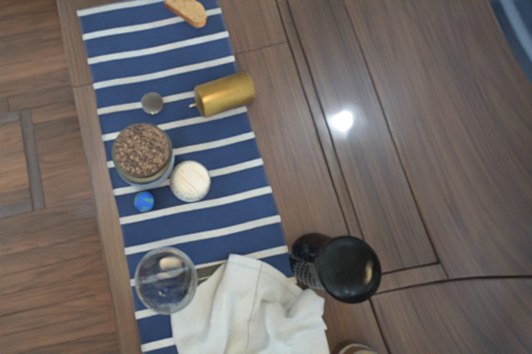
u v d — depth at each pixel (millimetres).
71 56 748
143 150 559
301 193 688
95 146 710
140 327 641
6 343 1456
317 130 713
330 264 545
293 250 632
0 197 1572
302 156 702
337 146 705
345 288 537
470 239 669
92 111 724
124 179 626
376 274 533
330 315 645
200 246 668
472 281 656
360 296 528
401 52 743
